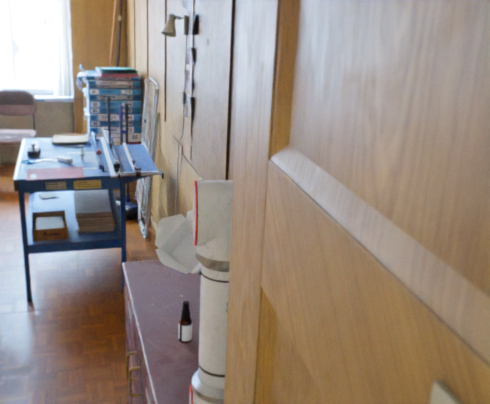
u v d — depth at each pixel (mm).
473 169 223
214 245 999
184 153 3291
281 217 426
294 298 403
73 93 5914
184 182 3257
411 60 264
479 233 220
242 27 519
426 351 239
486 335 208
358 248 300
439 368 231
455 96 232
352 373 312
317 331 362
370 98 305
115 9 5645
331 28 352
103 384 2730
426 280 247
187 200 3177
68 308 3370
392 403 270
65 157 3641
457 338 219
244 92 519
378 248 285
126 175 3325
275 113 440
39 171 3329
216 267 1011
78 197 3742
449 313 227
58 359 2898
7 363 2848
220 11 2405
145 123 4526
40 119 6054
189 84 3044
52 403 2587
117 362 2898
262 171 470
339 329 328
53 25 5558
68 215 3791
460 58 228
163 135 3968
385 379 275
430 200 252
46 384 2710
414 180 265
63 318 3265
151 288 2010
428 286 244
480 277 221
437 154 246
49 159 3581
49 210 3862
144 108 4467
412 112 264
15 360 2874
